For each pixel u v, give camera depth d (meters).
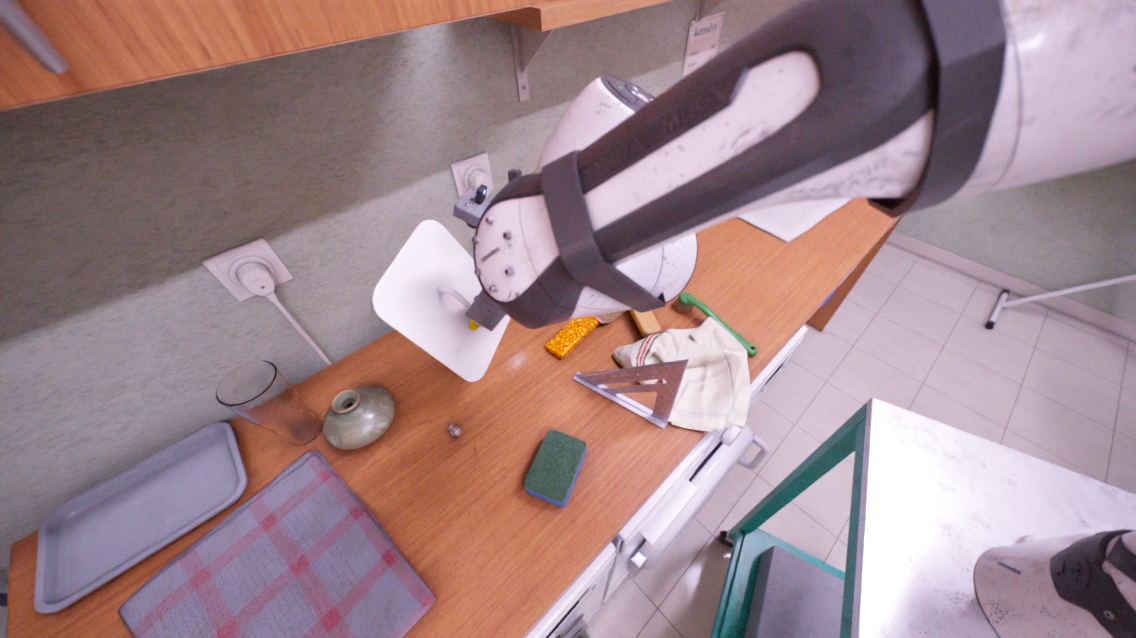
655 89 0.986
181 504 0.566
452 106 0.658
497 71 0.679
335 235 0.640
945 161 0.135
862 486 0.556
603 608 1.202
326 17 0.257
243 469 0.580
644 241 0.185
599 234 0.193
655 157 0.170
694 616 1.185
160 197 0.474
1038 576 0.413
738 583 1.056
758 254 0.929
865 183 0.149
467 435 0.632
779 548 1.022
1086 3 0.109
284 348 0.684
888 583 0.470
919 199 0.153
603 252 0.197
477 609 0.478
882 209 0.191
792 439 1.557
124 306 0.506
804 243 0.954
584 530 0.535
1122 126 0.122
